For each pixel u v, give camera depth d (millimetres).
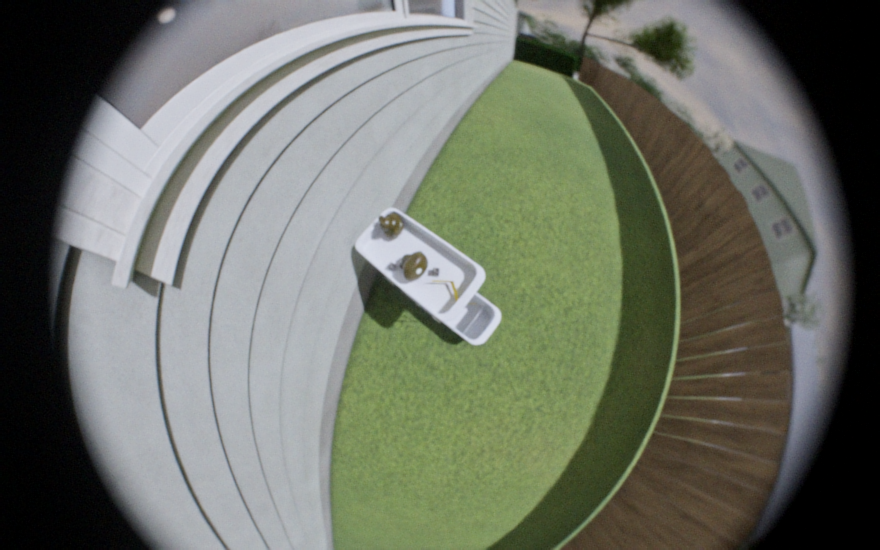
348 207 605
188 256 85
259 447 221
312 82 179
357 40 140
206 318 145
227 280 215
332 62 159
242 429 180
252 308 303
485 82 1455
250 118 96
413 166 936
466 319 914
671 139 568
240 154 137
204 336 134
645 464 392
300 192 371
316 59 113
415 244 705
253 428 234
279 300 406
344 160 482
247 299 285
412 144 839
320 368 651
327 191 474
